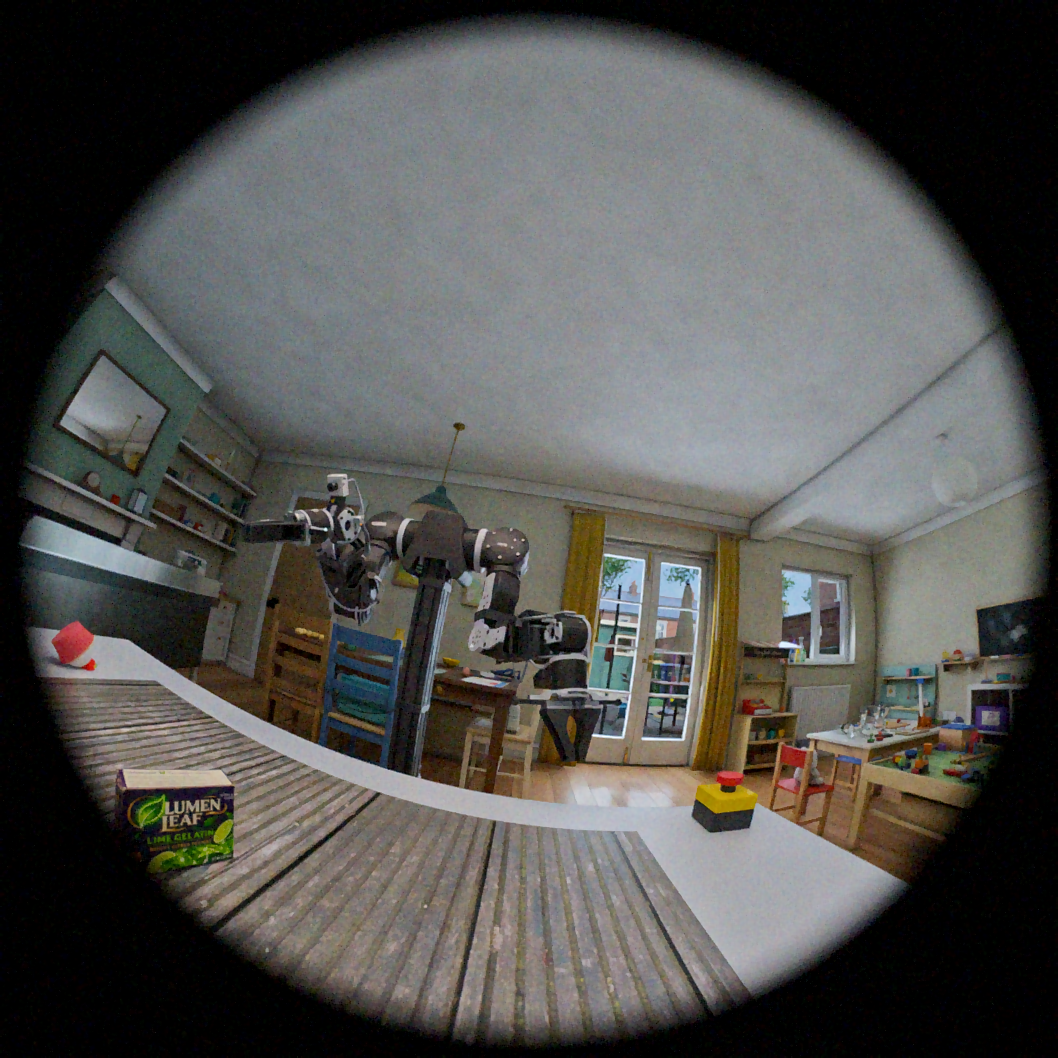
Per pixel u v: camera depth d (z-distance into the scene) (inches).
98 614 21.80
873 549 130.81
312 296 60.69
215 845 5.47
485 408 97.18
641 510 136.12
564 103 25.73
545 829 14.13
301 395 97.77
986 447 51.99
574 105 25.84
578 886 9.29
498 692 67.70
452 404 97.15
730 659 113.69
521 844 12.34
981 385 34.48
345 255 51.36
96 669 11.53
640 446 102.52
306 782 12.88
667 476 115.62
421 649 30.04
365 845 9.56
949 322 33.03
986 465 57.19
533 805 17.26
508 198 41.11
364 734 56.88
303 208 40.01
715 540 133.41
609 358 72.66
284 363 82.66
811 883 7.42
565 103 25.71
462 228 46.93
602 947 5.92
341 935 4.81
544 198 40.60
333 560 23.19
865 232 28.83
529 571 128.43
